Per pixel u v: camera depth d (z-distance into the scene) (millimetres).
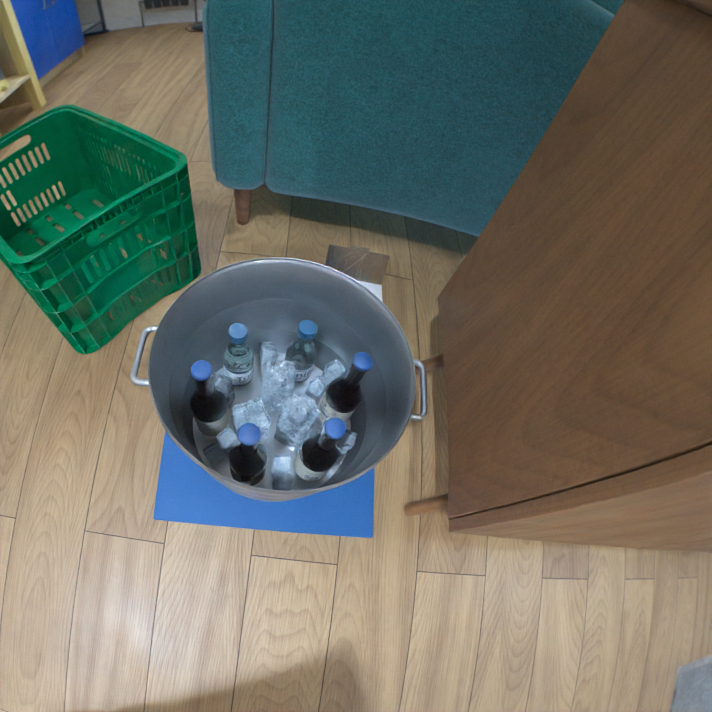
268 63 409
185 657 652
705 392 132
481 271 437
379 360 582
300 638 662
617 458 219
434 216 679
